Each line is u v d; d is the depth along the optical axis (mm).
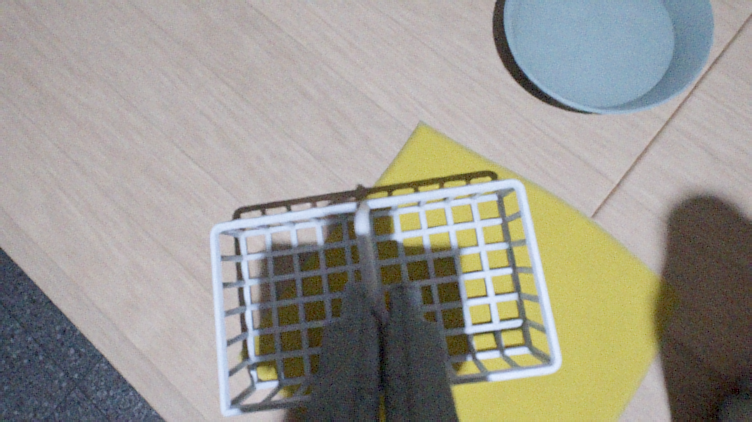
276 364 165
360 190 178
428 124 180
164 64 193
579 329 162
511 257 166
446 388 81
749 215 167
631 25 180
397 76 186
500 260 168
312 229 176
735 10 183
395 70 187
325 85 187
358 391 81
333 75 188
